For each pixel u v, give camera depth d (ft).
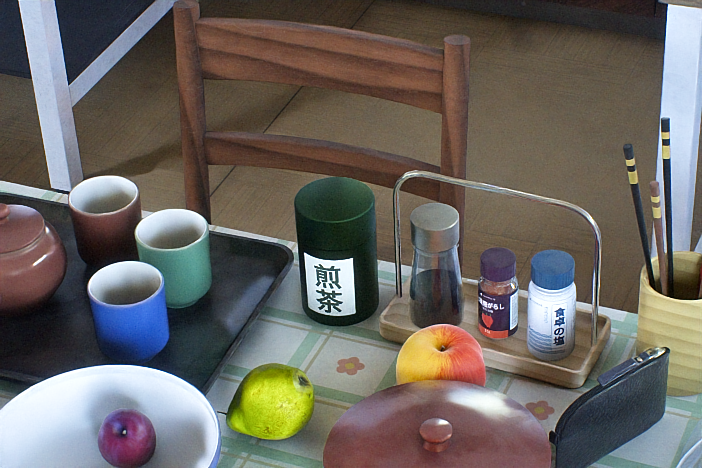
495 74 11.753
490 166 10.843
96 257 5.902
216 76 6.982
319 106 11.522
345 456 4.860
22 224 5.710
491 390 5.079
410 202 10.563
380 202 10.578
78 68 10.521
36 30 10.083
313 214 5.498
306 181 10.802
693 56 7.073
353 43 6.723
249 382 5.166
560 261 5.341
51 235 5.763
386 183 6.963
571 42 12.057
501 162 10.874
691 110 7.216
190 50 6.900
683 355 5.251
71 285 5.936
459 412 4.956
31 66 10.253
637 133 11.073
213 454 4.877
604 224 10.283
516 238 10.209
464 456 4.803
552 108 11.365
